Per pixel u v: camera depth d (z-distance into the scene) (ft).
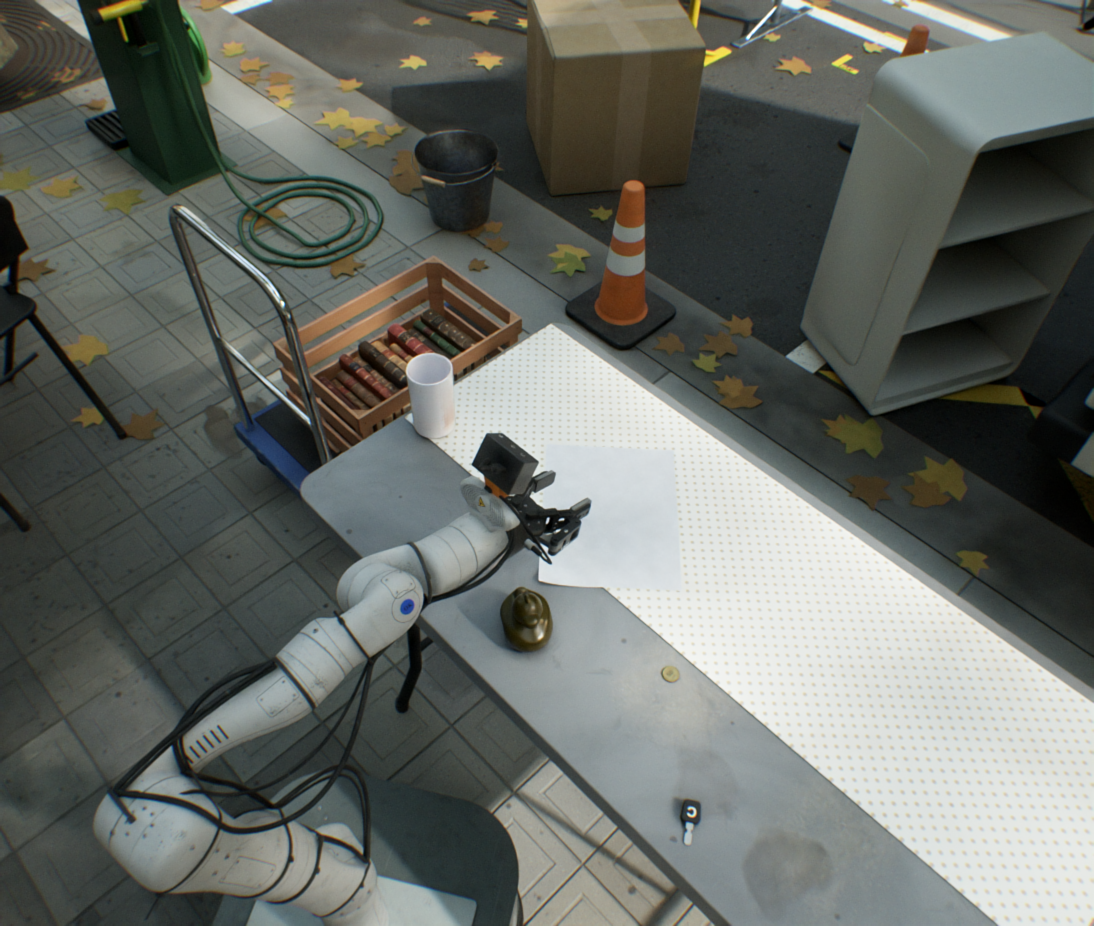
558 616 4.440
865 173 7.664
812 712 4.133
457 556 3.566
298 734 6.574
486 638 4.356
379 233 10.393
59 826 6.136
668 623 4.416
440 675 6.888
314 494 4.895
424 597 3.661
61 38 13.239
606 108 10.150
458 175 9.737
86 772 6.371
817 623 4.429
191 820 2.830
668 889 5.941
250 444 7.651
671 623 4.416
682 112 10.357
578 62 9.689
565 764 4.003
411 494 4.906
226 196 10.804
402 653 7.002
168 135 10.511
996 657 4.327
